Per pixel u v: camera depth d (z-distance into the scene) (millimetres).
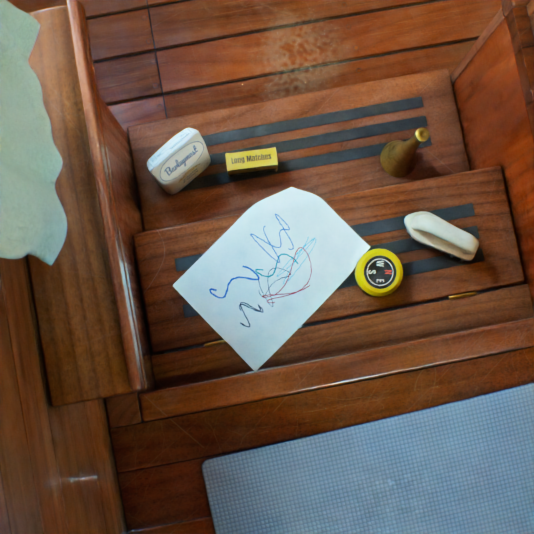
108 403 1165
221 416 1165
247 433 1163
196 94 1810
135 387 852
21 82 722
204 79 1812
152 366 1368
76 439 968
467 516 1148
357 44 1821
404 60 1819
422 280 1381
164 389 1170
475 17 1828
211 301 1374
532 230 1314
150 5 1828
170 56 1816
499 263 1384
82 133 903
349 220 1389
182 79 1812
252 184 1593
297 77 1814
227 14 1825
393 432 1157
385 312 1376
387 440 1156
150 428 1163
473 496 1150
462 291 1380
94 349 884
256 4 1828
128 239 1363
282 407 1166
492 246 1386
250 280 1377
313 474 1152
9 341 782
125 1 1827
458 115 1608
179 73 1813
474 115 1511
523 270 1395
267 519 1146
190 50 1818
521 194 1335
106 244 866
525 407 1161
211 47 1819
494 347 1173
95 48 1818
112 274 863
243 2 1828
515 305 1378
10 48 675
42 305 888
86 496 963
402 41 1822
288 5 1828
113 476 1133
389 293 1352
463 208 1390
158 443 1161
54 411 894
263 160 1528
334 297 1378
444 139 1603
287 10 1827
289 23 1824
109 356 883
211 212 1588
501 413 1160
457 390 1169
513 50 1246
